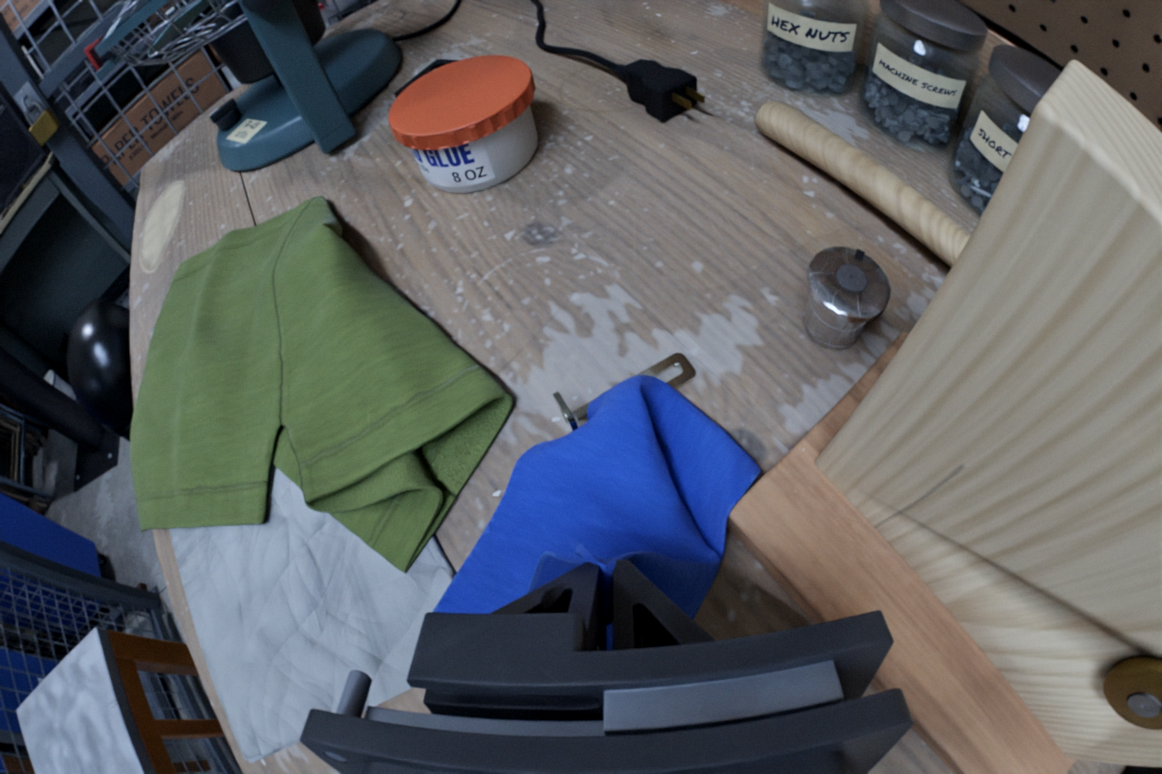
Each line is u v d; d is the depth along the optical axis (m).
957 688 0.135
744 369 0.228
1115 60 0.141
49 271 1.385
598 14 0.414
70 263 1.471
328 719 0.069
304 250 0.253
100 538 1.209
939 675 0.139
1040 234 0.059
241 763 0.161
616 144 0.310
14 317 1.303
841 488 0.176
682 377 0.227
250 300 0.281
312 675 0.182
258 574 0.207
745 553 0.192
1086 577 0.077
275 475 0.231
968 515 0.115
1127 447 0.057
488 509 0.214
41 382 1.091
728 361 0.231
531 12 0.435
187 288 0.309
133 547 1.182
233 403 0.245
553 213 0.287
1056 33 0.170
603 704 0.079
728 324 0.240
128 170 1.223
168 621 1.058
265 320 0.262
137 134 0.465
